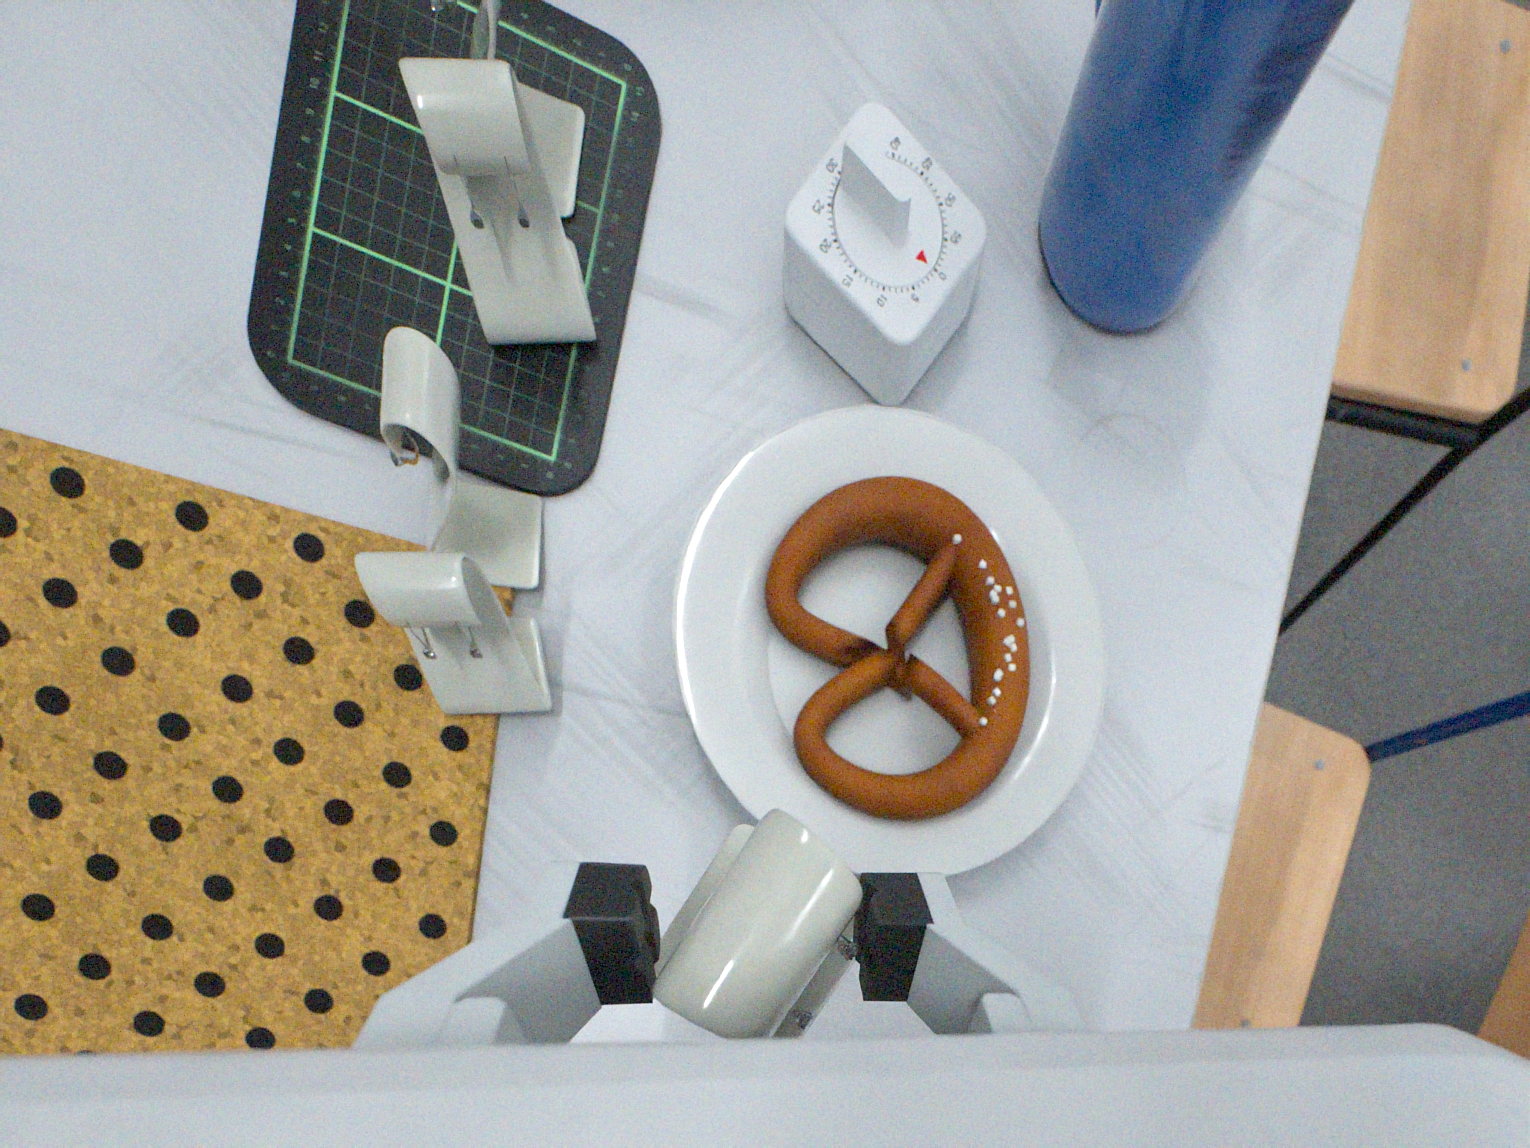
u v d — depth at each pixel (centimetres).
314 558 22.6
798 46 23.7
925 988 9.4
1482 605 113.5
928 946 8.9
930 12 24.3
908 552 25.6
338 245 21.8
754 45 23.4
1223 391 27.7
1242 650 29.1
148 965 23.1
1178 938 30.2
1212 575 28.5
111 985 23.0
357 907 24.0
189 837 22.9
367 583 18.3
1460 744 115.8
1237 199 22.8
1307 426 28.5
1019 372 26.2
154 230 21.1
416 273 22.2
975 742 24.6
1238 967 62.5
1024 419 26.4
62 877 22.4
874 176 21.1
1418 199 57.2
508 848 24.9
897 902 9.0
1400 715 113.1
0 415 21.0
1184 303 27.0
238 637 22.5
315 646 22.9
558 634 24.4
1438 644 112.9
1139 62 19.6
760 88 23.6
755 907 7.9
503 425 23.1
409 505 23.2
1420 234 57.6
